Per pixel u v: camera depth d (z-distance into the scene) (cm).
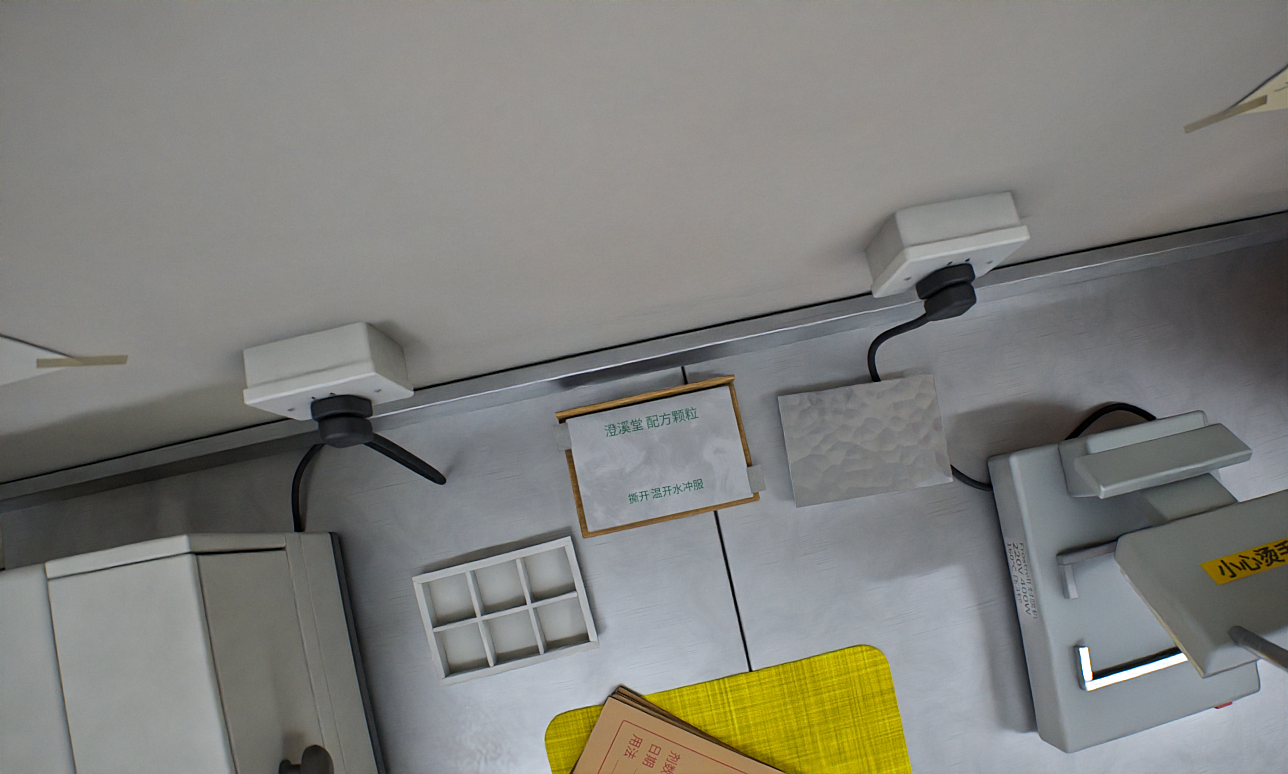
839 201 45.3
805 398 73.0
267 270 36.6
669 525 73.4
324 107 25.0
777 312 70.4
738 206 42.9
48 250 28.6
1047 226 60.3
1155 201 59.1
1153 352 76.6
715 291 59.1
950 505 73.9
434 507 73.5
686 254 49.1
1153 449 61.4
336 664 64.0
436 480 72.0
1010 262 70.3
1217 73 36.2
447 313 50.0
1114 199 56.3
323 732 58.2
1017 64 32.2
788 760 69.8
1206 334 77.0
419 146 29.1
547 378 68.5
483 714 70.4
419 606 69.6
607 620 72.0
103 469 66.7
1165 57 33.6
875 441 72.4
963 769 69.8
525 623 71.5
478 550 72.9
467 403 70.6
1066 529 66.7
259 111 24.1
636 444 71.7
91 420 54.0
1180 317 77.3
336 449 74.3
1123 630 65.2
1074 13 28.5
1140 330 77.0
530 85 26.9
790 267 57.0
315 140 26.8
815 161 38.9
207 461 70.0
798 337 74.1
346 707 63.7
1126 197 56.4
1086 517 66.9
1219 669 46.3
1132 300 77.5
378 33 22.0
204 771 43.9
